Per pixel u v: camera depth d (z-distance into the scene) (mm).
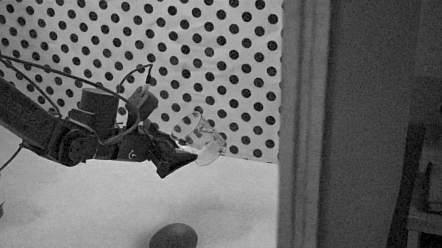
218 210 1194
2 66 1520
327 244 449
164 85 1387
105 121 1049
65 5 1397
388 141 842
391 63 733
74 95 1480
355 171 546
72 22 1407
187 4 1298
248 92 1325
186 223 1154
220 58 1318
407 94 1099
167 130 1428
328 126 411
